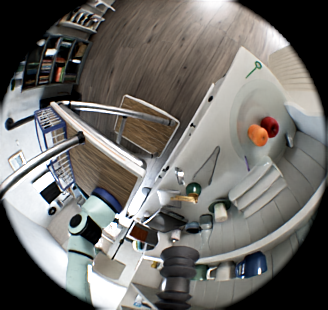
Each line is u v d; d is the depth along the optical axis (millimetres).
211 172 409
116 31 651
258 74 177
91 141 268
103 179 333
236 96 255
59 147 188
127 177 280
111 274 412
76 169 399
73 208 2585
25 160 686
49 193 1521
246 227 275
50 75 541
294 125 168
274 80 149
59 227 1641
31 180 886
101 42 764
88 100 1302
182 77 874
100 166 302
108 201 339
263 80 178
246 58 166
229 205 440
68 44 432
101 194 344
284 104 166
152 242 2027
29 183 815
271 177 246
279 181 220
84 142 276
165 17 471
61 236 1462
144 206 670
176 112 1068
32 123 711
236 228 326
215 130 333
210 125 331
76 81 1105
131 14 449
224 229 394
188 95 949
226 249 278
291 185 151
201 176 431
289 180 170
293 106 118
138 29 628
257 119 256
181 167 440
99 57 911
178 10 358
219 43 538
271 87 172
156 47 753
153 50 780
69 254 100
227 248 278
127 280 1414
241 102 257
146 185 1706
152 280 360
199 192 416
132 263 2134
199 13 328
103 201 338
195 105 975
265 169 262
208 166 401
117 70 984
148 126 1080
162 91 1001
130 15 462
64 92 1132
